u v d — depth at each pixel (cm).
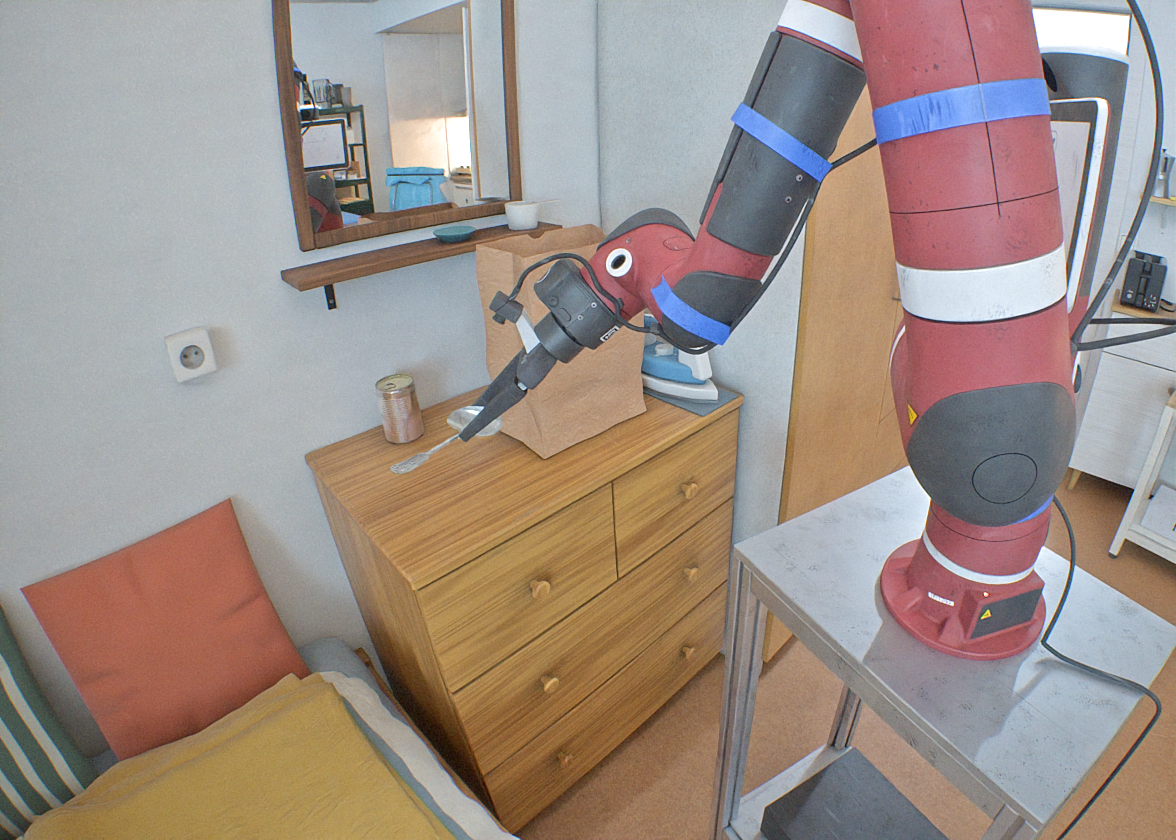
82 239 64.7
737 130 49.8
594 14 124.0
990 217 29.8
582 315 66.7
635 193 132.8
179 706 75.3
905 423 41.4
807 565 73.8
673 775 129.3
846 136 107.1
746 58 104.1
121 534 77.3
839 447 146.6
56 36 53.2
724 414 123.0
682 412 119.8
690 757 133.9
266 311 90.5
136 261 71.9
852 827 94.9
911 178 31.8
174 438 82.4
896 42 29.0
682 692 152.2
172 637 76.2
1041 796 43.1
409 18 93.0
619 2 118.5
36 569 65.9
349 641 118.2
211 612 81.9
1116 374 207.1
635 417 117.6
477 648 87.2
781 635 155.2
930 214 31.6
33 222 58.3
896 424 180.8
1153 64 35.3
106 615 69.7
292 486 101.4
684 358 122.3
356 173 95.2
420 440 107.3
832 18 42.7
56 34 53.1
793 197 50.7
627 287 64.6
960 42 27.3
